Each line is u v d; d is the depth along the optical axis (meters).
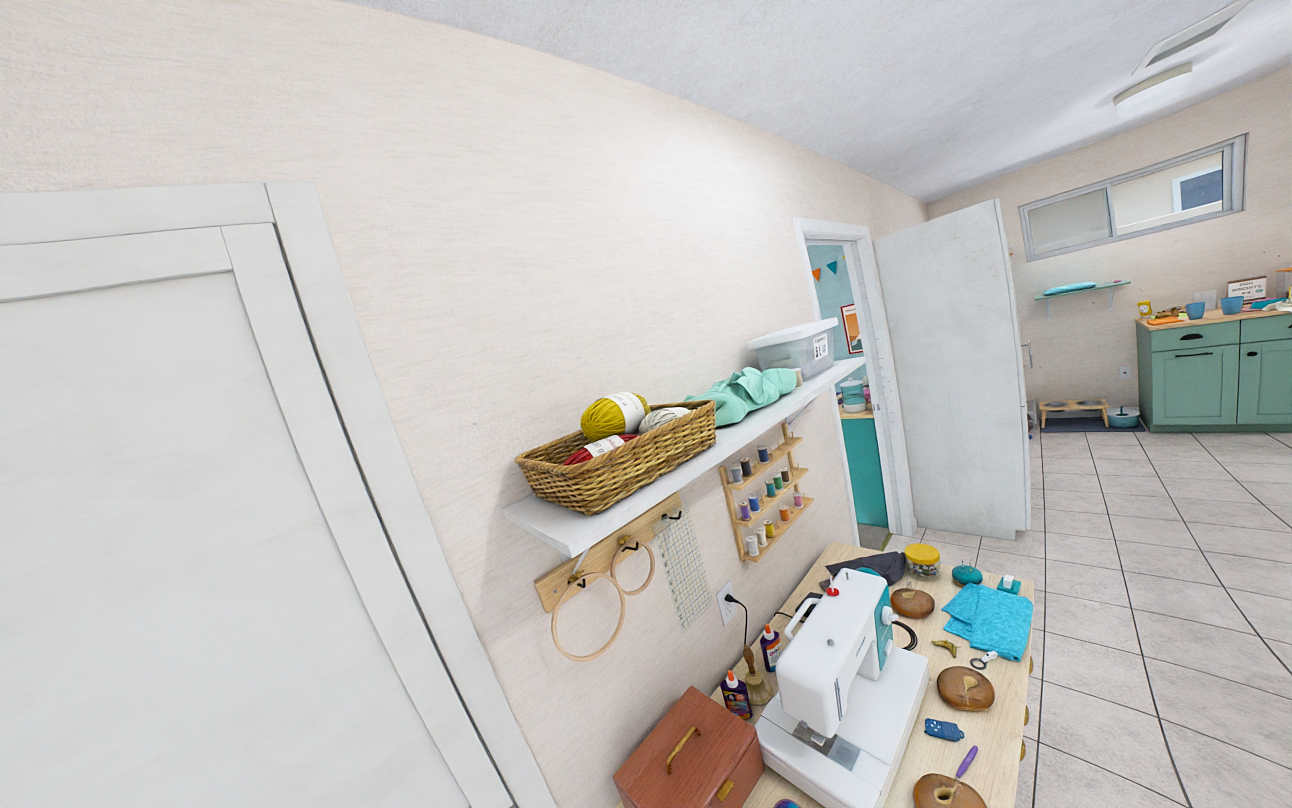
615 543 0.760
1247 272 1.945
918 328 1.976
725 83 0.977
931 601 0.922
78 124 0.331
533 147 0.704
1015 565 1.717
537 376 0.689
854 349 4.043
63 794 0.297
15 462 0.297
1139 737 0.904
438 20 0.586
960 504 2.053
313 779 0.433
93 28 0.336
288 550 0.444
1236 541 1.332
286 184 0.455
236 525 0.413
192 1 0.388
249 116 0.435
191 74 0.393
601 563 0.736
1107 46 1.078
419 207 0.572
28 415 0.304
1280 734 0.830
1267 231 1.859
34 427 0.306
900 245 1.917
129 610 0.344
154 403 0.371
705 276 1.017
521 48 0.695
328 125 0.494
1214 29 1.130
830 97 1.158
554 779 0.662
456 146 0.611
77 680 0.311
